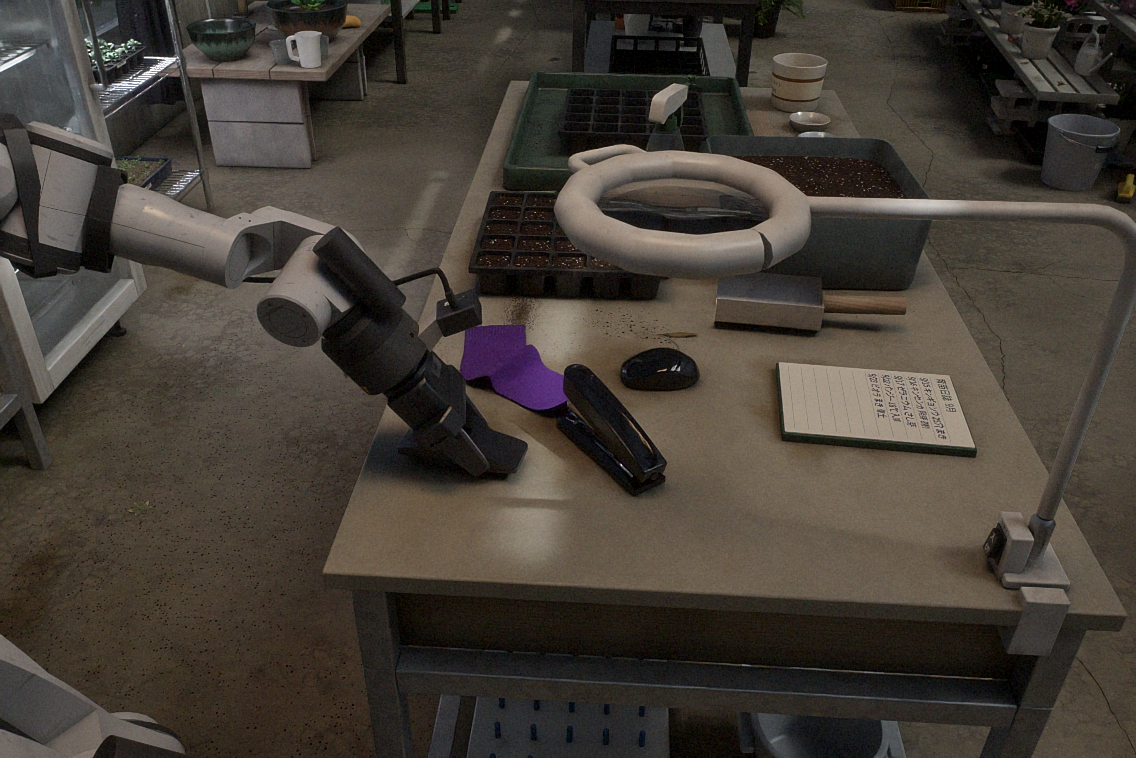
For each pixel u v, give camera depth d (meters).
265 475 2.315
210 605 1.966
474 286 1.425
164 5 3.771
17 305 2.212
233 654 1.862
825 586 0.924
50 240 0.906
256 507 2.218
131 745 0.540
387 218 3.567
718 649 1.028
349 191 3.776
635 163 0.806
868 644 1.010
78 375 2.668
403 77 4.947
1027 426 2.517
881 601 0.909
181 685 1.799
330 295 0.927
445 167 4.001
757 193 0.778
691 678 1.023
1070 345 2.860
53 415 2.510
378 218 3.566
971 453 1.091
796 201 0.734
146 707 1.758
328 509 2.215
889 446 1.100
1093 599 0.914
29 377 2.284
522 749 1.445
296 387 2.631
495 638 1.041
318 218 3.560
